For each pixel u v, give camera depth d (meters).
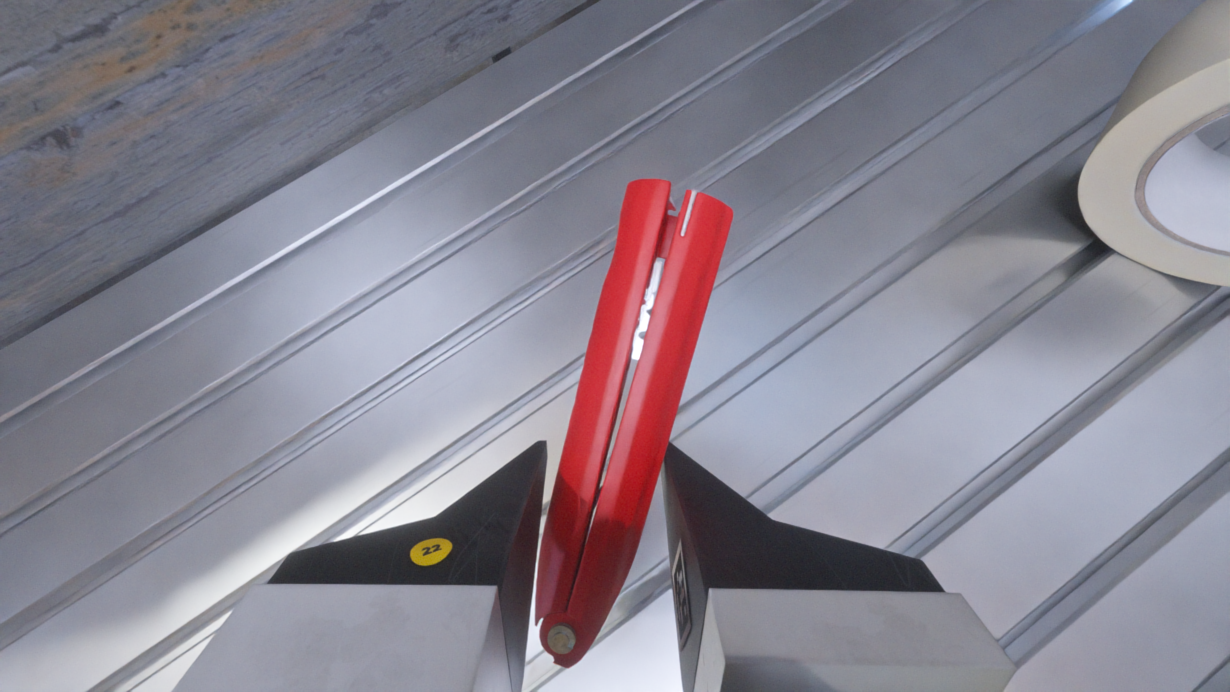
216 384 0.239
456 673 0.062
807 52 0.271
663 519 0.207
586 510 0.115
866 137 0.253
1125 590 0.188
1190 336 0.216
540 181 0.260
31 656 0.209
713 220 0.113
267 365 0.249
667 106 0.271
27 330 1.077
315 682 0.061
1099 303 0.220
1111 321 0.218
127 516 0.223
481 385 0.229
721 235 0.116
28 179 0.207
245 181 0.260
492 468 0.218
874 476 0.206
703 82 0.273
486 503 0.099
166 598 0.212
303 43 0.225
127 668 0.207
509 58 0.284
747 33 0.278
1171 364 0.211
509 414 0.237
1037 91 0.254
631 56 0.291
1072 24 0.267
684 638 0.092
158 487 0.226
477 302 0.241
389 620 0.068
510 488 0.106
